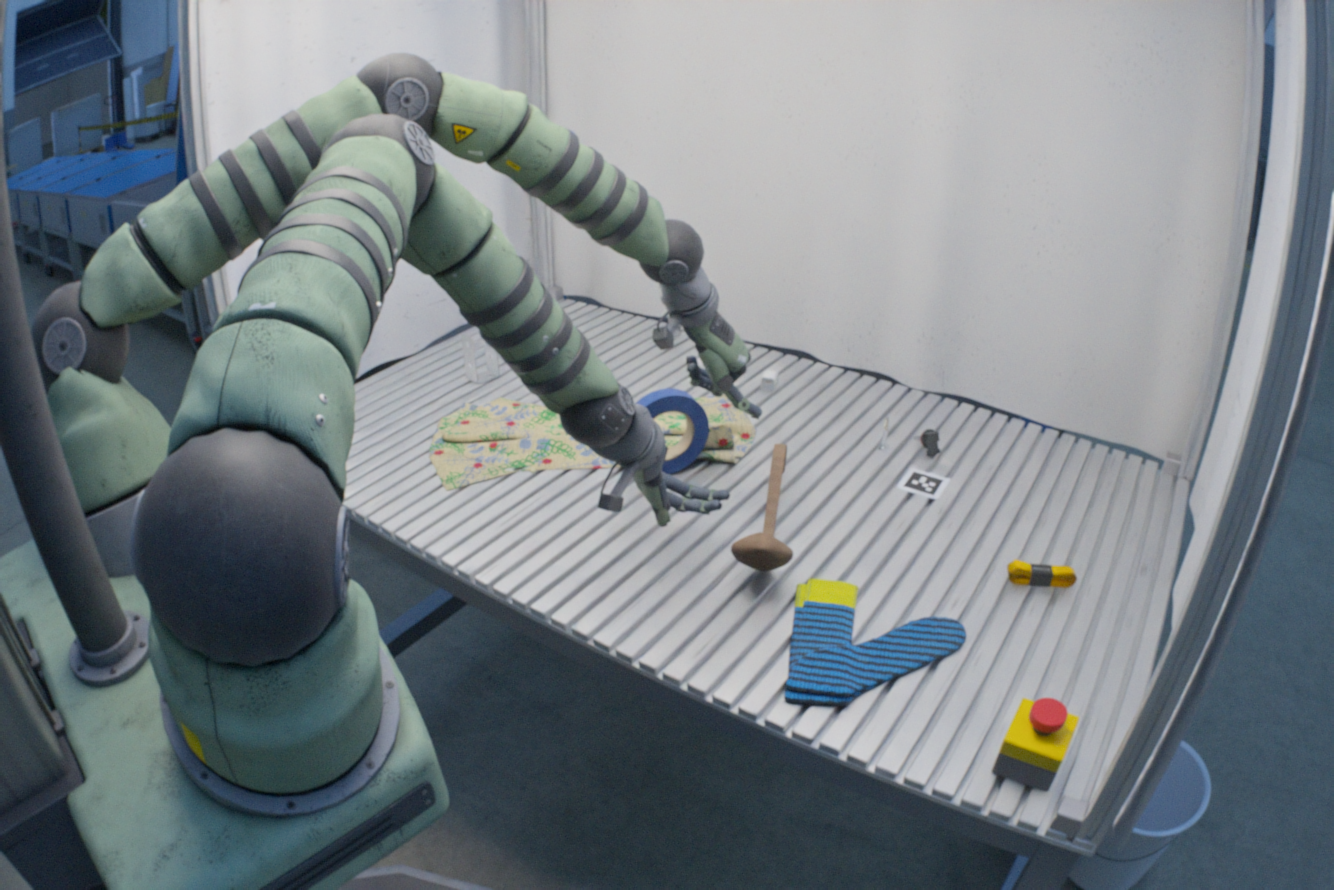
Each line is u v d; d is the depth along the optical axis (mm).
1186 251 1184
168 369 3611
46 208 4963
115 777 444
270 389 404
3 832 369
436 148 1602
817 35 1391
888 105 1375
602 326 1815
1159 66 1068
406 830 513
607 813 1661
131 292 635
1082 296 1314
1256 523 532
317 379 430
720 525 1218
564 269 1954
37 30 14771
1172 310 1241
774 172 1554
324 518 384
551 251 1924
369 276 527
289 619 365
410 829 516
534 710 1915
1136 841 1268
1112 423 1381
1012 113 1261
